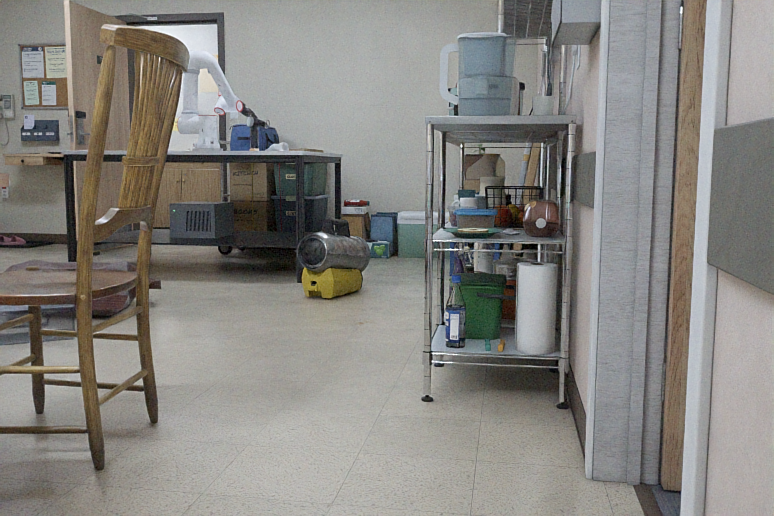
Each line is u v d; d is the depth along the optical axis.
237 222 6.282
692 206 1.649
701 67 1.614
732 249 0.677
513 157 6.391
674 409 1.704
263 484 1.766
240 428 2.143
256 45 6.643
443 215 2.757
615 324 1.749
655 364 1.744
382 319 3.691
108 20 6.488
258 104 6.699
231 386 2.553
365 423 2.190
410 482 1.781
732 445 0.713
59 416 2.238
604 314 1.751
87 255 1.773
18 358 2.910
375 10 6.442
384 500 1.684
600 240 1.739
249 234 5.679
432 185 2.327
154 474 1.820
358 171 6.620
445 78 2.351
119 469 1.849
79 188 6.109
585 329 2.039
